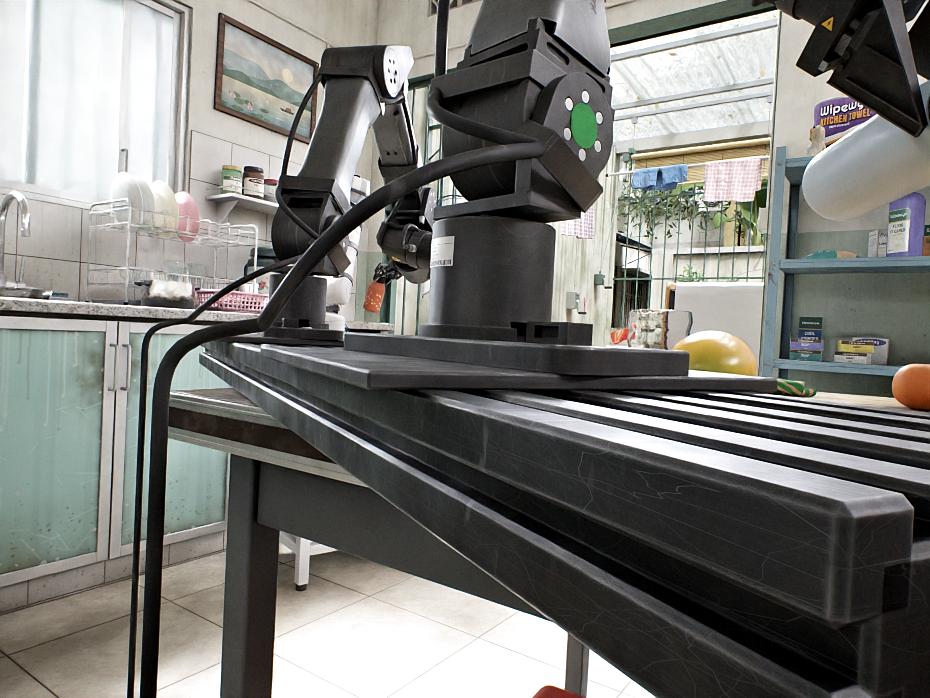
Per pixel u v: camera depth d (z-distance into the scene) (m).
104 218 2.365
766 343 2.036
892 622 0.082
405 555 0.427
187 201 2.367
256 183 2.743
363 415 0.237
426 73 3.294
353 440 0.247
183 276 2.476
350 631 1.690
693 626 0.097
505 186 0.311
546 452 0.132
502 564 0.145
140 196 2.172
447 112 0.278
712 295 2.842
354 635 1.669
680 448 0.112
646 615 0.105
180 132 2.620
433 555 0.414
